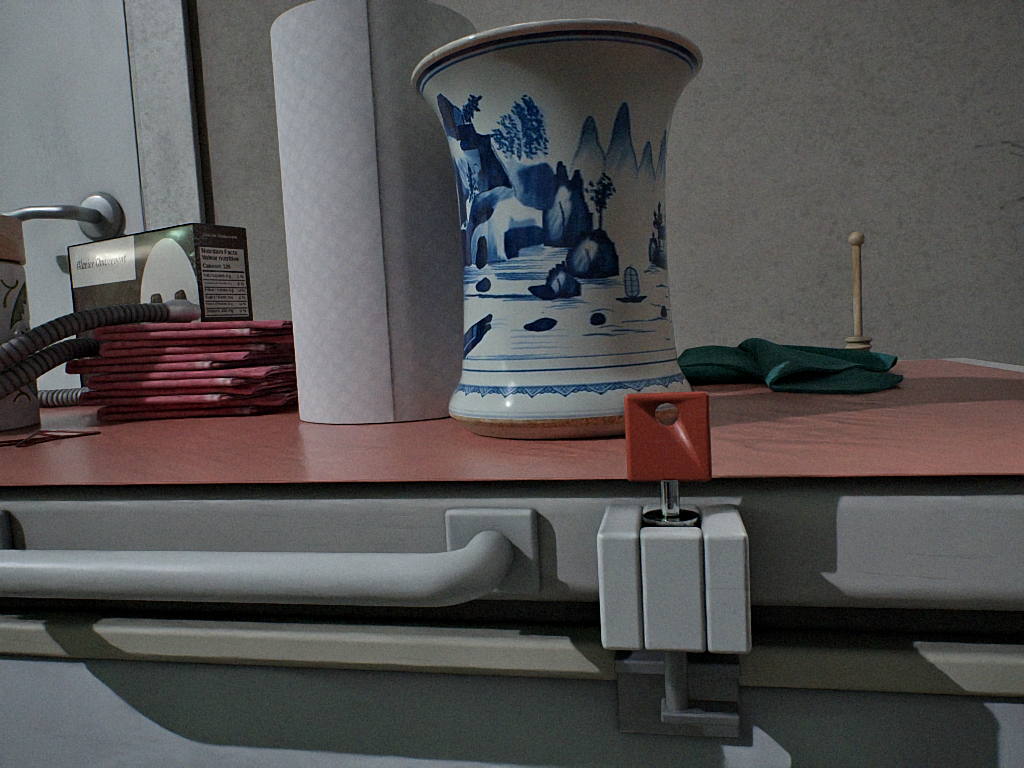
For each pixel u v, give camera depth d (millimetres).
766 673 247
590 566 252
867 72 790
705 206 834
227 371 494
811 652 244
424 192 418
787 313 827
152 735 297
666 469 225
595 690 260
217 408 511
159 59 931
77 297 738
